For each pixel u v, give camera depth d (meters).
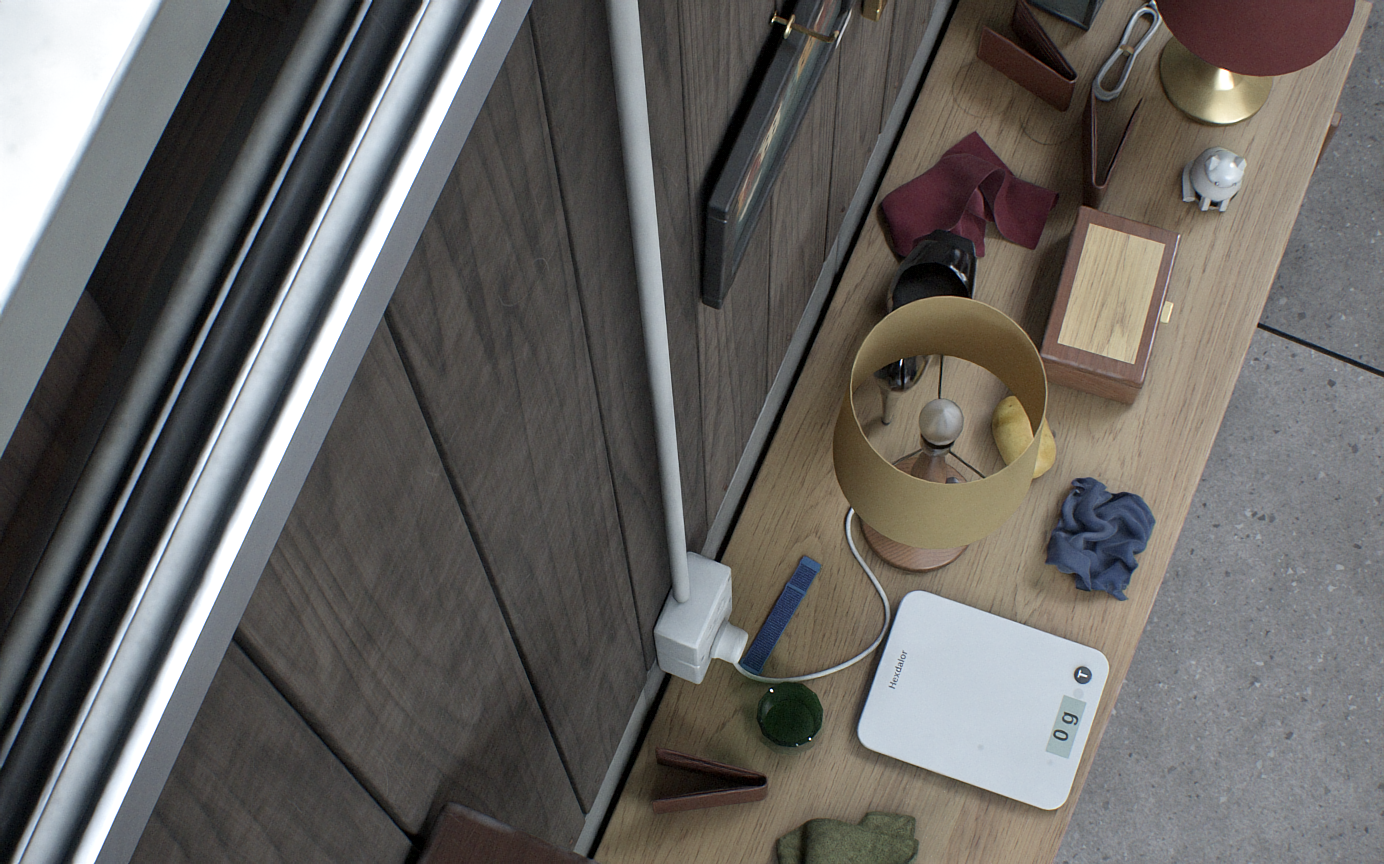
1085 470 2.751
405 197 0.799
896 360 2.535
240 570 0.781
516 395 1.454
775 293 2.391
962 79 2.873
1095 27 2.887
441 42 0.838
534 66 1.207
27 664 0.788
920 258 2.732
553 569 1.794
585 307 1.557
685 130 1.657
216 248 0.818
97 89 0.729
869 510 2.456
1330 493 3.541
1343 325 3.605
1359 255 3.632
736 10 1.654
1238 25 2.570
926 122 2.860
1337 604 3.500
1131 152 2.846
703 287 1.931
